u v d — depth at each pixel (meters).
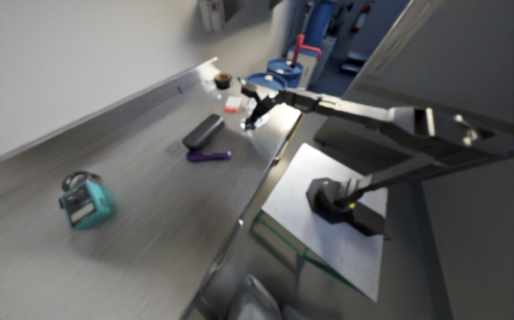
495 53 0.637
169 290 0.257
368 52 2.838
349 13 2.583
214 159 0.441
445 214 0.988
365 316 0.804
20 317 0.231
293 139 1.656
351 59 3.064
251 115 0.388
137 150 0.450
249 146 0.481
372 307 0.827
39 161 0.374
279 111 0.613
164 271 0.273
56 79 0.362
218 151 0.462
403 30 0.725
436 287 0.857
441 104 0.855
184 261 0.284
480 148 0.167
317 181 0.588
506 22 0.573
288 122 0.569
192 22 0.601
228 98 0.659
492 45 0.627
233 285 0.860
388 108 1.023
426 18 0.663
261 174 0.415
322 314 0.801
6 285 0.253
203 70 0.723
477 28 0.616
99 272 0.268
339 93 2.377
